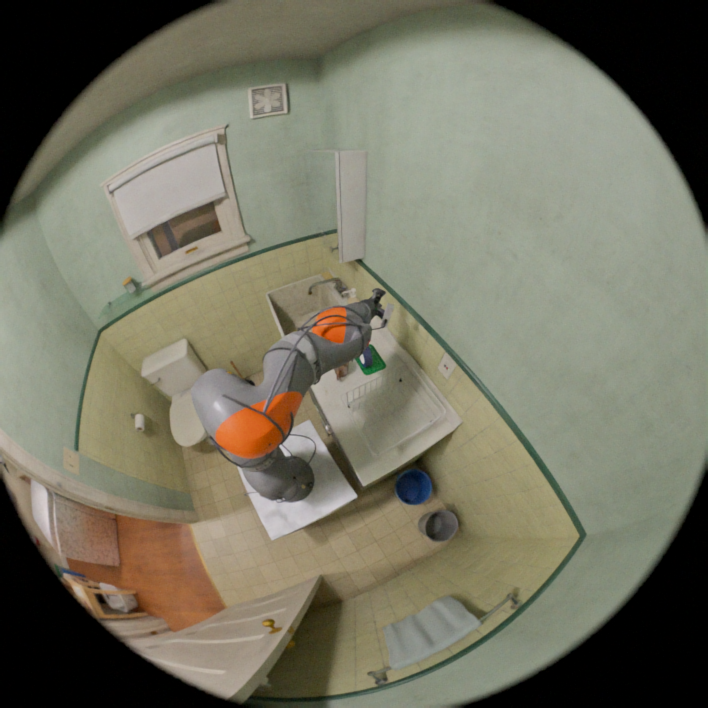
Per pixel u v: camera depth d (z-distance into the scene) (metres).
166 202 0.798
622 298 0.233
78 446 0.499
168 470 1.279
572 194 0.248
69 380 0.582
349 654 0.325
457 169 0.477
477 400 0.793
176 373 1.440
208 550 1.115
